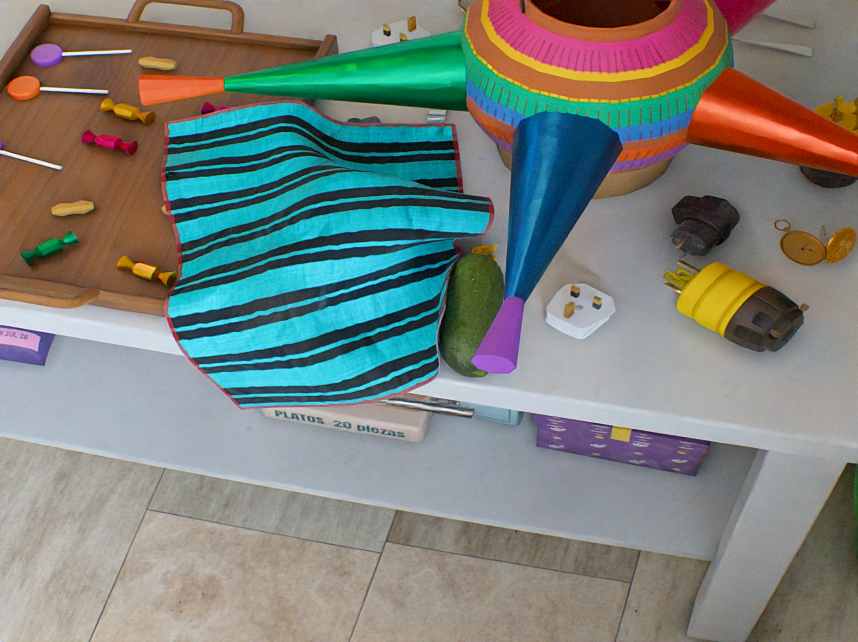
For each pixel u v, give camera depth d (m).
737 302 1.317
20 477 2.093
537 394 1.337
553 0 1.457
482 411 1.861
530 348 1.365
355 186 1.381
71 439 1.881
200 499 2.068
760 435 1.315
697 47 1.299
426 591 1.979
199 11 1.640
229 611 1.967
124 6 1.650
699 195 1.466
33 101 1.552
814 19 1.612
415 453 1.860
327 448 1.867
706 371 1.346
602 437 1.794
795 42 1.591
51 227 1.450
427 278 1.412
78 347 1.964
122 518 2.052
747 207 1.456
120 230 1.445
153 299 1.382
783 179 1.476
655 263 1.418
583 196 1.284
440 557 2.008
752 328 1.312
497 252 1.430
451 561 2.004
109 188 1.477
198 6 1.594
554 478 1.834
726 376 1.342
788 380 1.338
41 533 2.040
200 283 1.375
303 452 1.864
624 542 1.781
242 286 1.354
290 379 1.388
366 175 1.391
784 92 1.546
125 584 1.992
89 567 2.008
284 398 1.421
